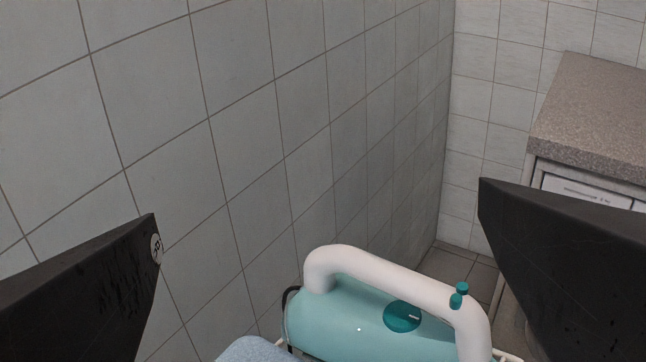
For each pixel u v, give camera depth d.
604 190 0.800
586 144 0.782
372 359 0.457
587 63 1.146
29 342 0.054
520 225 0.083
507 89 1.420
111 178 0.510
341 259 0.452
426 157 1.507
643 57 1.105
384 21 0.994
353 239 1.172
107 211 0.517
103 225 0.516
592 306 0.063
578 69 1.105
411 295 0.417
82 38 0.425
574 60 1.164
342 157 0.998
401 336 0.446
